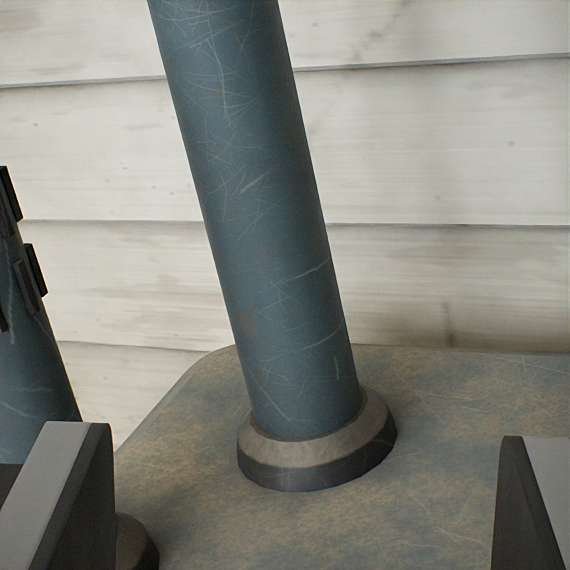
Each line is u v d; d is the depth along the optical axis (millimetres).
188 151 377
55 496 119
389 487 402
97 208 624
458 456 409
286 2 520
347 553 377
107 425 136
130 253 636
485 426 421
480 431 419
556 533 114
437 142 523
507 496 132
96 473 130
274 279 384
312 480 408
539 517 116
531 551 116
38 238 663
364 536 382
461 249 547
